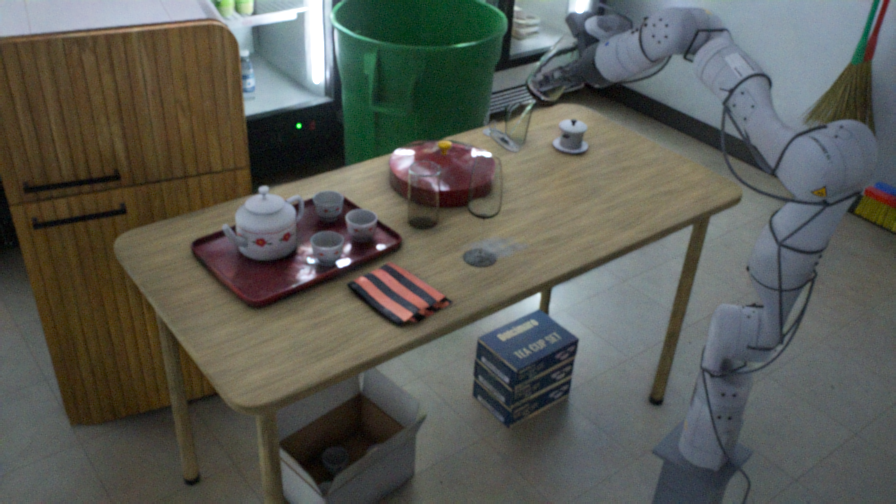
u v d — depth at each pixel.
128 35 1.829
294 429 2.169
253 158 3.387
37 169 1.895
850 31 3.345
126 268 1.746
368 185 2.062
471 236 1.895
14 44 1.742
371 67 2.803
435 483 2.250
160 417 2.397
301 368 1.503
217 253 1.779
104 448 2.291
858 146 1.083
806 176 1.090
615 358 2.714
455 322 1.638
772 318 1.357
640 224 1.976
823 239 1.206
